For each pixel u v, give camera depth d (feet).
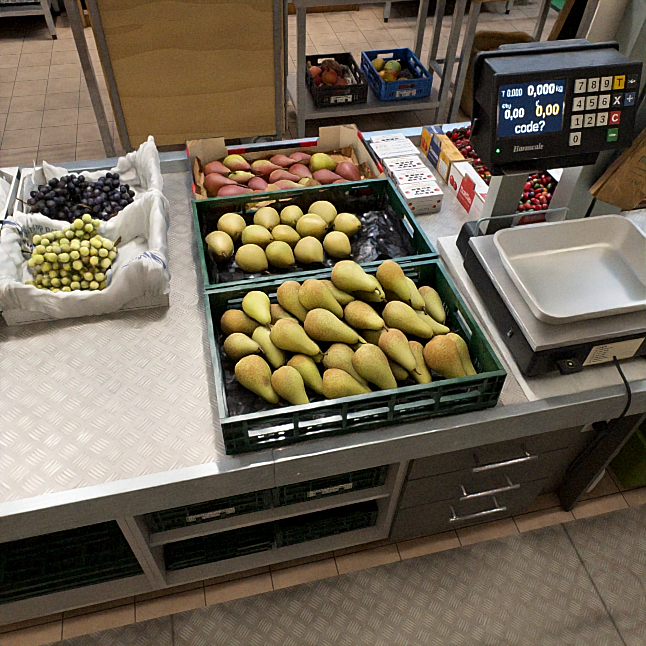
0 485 3.815
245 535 5.522
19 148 10.721
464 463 4.784
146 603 5.660
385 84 10.690
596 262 4.727
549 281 4.564
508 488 5.041
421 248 5.261
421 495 5.064
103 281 5.063
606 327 4.274
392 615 5.654
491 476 5.111
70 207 5.994
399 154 6.722
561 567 6.004
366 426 4.108
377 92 10.965
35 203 5.617
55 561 5.173
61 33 13.966
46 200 5.686
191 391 4.390
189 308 5.038
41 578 5.112
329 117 11.775
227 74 9.566
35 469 3.902
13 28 14.066
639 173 5.281
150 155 6.156
